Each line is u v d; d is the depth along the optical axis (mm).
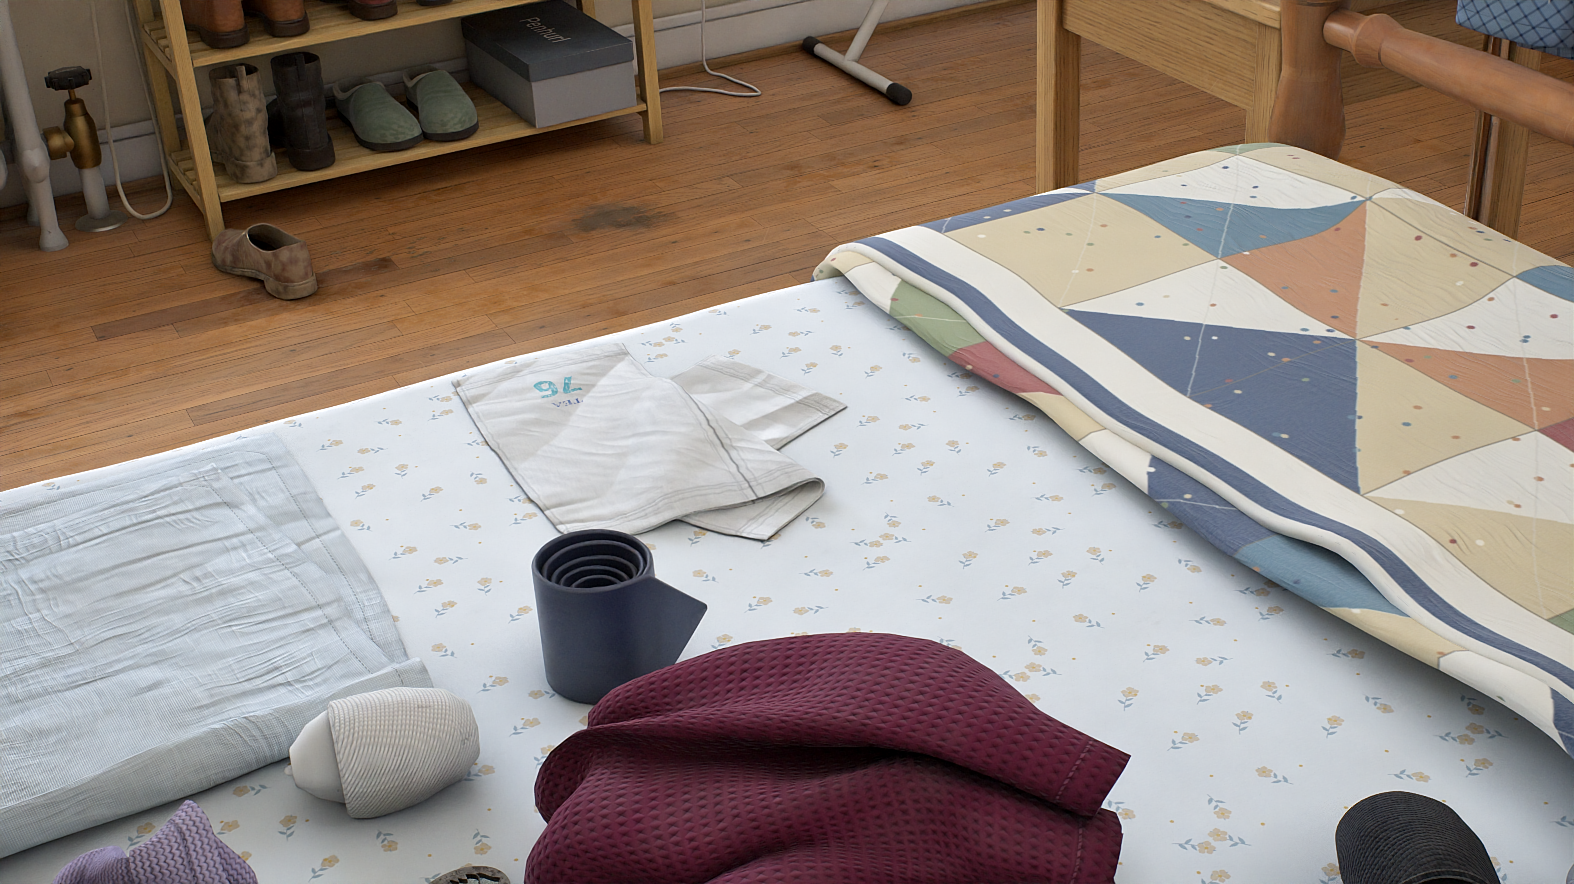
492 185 3395
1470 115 3445
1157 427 1286
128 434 2684
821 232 3151
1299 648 1103
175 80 3434
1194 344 1386
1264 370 1347
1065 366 1363
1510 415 1277
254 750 1045
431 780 1007
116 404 2762
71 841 1017
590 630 1067
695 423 1334
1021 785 872
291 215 3324
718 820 873
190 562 1235
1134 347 1386
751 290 2978
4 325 3005
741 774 903
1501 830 966
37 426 2717
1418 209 1514
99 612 1191
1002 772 874
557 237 3188
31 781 1053
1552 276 1409
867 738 891
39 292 3104
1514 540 1152
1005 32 3961
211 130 3309
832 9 3937
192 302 3043
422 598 1191
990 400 1376
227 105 3192
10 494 1328
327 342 2898
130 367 2860
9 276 3164
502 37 3480
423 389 1429
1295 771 1011
